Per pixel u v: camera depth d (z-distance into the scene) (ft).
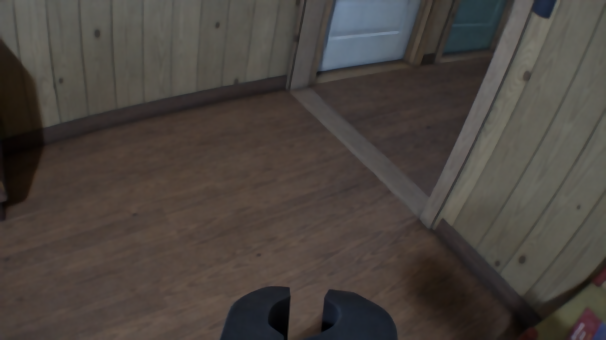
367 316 0.598
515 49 4.088
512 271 4.862
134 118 6.535
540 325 3.116
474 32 10.786
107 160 5.839
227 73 7.056
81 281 4.369
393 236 5.663
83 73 5.581
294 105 7.610
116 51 5.677
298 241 5.352
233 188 5.850
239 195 5.772
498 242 4.963
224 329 0.532
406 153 7.098
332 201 5.975
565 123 3.860
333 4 7.676
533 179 4.356
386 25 8.818
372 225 5.754
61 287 4.251
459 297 5.055
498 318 4.877
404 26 9.127
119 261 4.671
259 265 4.988
